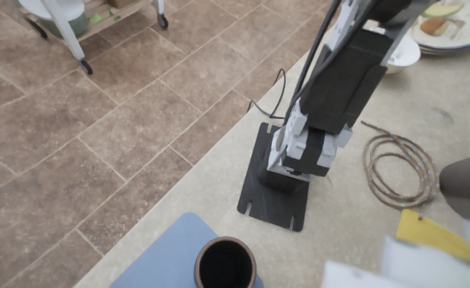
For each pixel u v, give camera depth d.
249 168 0.526
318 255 0.477
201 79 1.809
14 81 1.589
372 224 0.520
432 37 0.795
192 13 2.119
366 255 0.489
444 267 0.072
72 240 1.234
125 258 0.430
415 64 0.775
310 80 0.321
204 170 0.522
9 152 1.389
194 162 1.508
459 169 0.557
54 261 1.190
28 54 1.694
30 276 1.162
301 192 0.518
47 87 1.602
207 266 0.431
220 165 0.532
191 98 1.721
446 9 0.831
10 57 1.663
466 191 0.535
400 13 0.269
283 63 2.000
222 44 2.001
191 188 0.501
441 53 0.769
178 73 1.804
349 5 0.285
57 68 1.677
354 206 0.533
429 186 0.575
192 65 1.857
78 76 1.672
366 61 0.300
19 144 1.415
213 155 0.541
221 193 0.505
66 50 1.756
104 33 1.878
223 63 1.910
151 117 1.608
